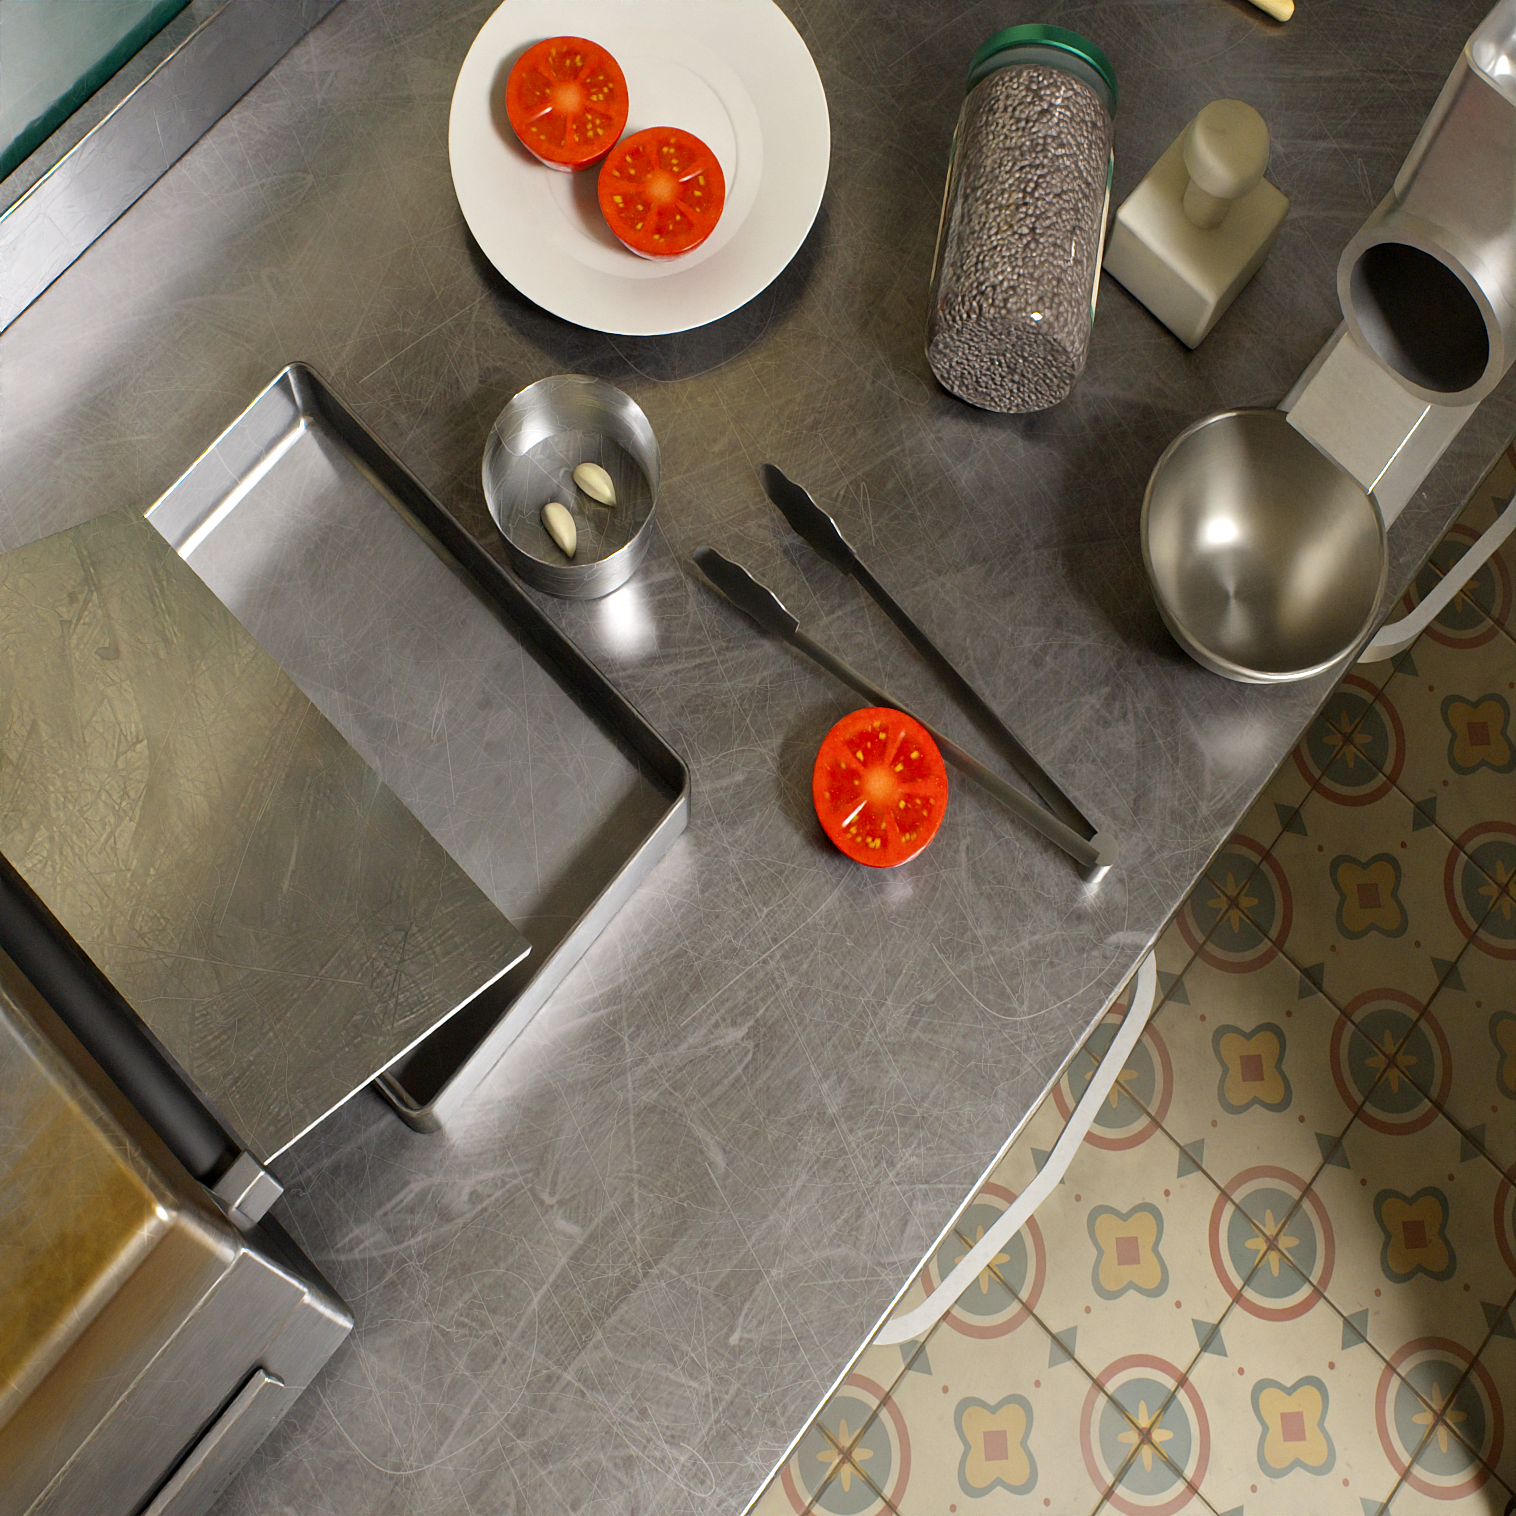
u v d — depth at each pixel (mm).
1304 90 1060
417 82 1034
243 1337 669
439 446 972
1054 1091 1805
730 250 1000
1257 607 966
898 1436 1709
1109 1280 1757
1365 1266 1772
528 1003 862
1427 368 871
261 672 855
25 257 959
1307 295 1022
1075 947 912
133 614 838
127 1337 558
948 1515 1692
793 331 1001
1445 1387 1744
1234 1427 1725
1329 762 1914
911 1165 879
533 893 904
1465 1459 1727
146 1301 553
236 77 1011
